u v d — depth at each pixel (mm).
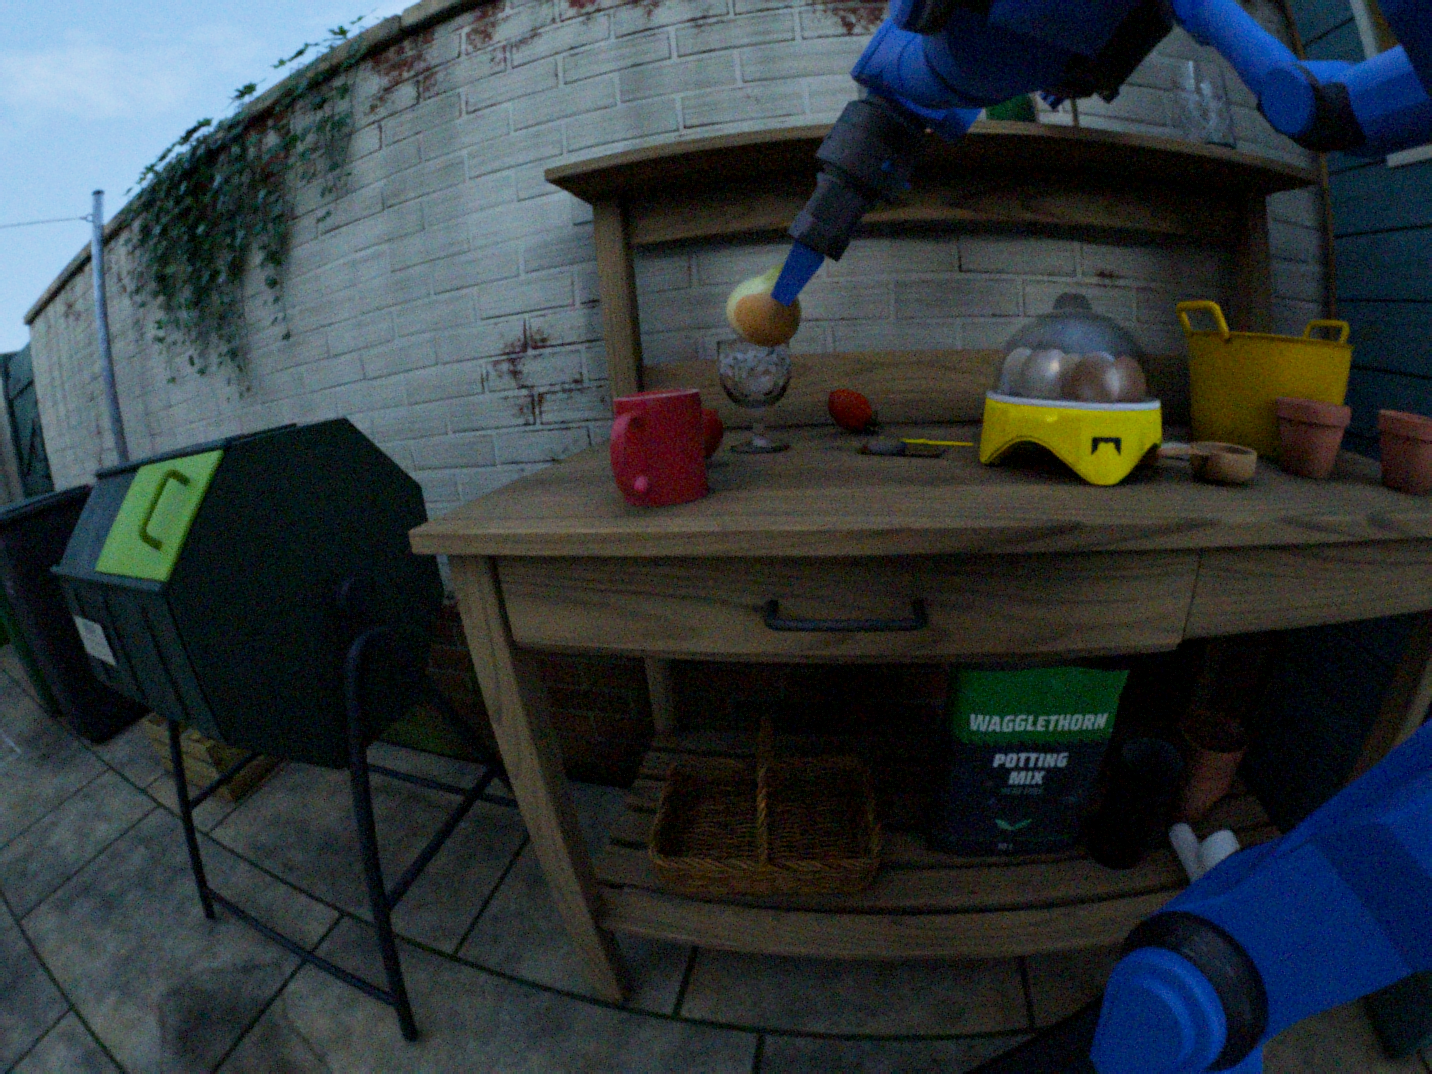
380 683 808
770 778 914
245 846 1035
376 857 675
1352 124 218
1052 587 412
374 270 1065
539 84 876
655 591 490
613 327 907
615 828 886
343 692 692
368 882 662
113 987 534
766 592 468
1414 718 330
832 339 927
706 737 1118
